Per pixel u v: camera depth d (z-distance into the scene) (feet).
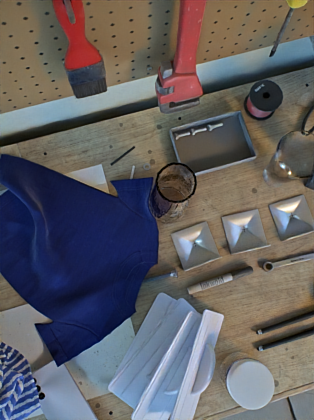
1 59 1.767
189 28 1.654
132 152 2.868
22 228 2.734
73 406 2.529
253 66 3.000
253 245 2.771
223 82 3.102
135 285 2.684
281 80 3.002
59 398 2.533
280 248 2.783
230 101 2.960
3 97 2.072
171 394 2.420
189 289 2.667
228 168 2.871
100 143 2.872
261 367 2.328
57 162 2.837
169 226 2.784
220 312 2.695
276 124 2.940
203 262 2.740
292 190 2.858
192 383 2.418
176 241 2.758
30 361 2.595
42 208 2.738
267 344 2.639
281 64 3.093
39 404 2.464
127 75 2.214
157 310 2.663
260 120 2.936
